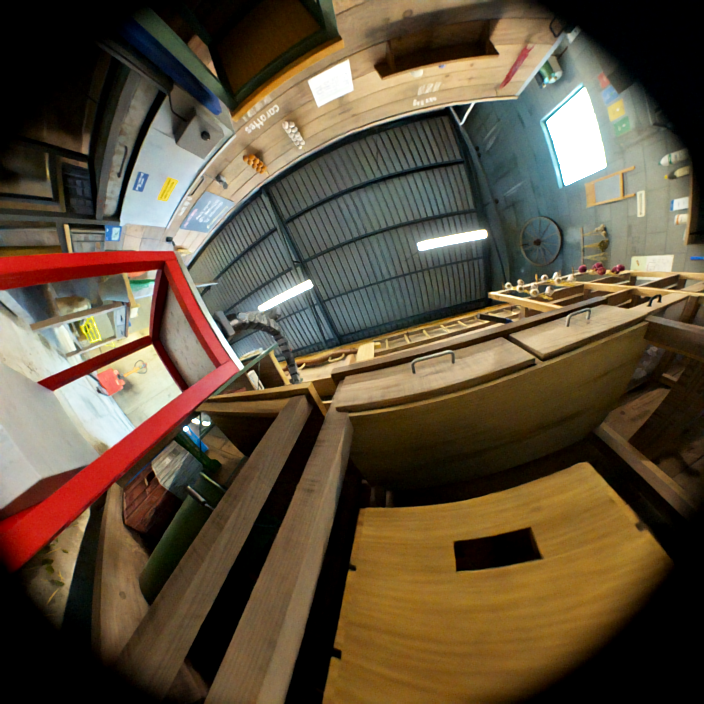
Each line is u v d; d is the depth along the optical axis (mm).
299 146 722
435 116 1368
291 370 979
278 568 87
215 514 140
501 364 253
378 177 2690
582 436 204
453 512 116
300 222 3849
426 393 308
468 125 1148
